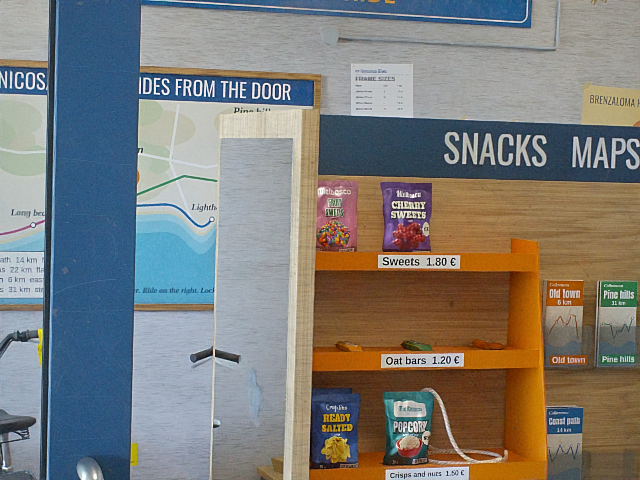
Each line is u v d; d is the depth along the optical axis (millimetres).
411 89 6968
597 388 3782
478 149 3652
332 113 6858
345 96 6872
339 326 3561
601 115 7277
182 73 6615
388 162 3582
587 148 3742
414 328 3620
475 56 7057
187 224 6675
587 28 7227
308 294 3190
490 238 3667
